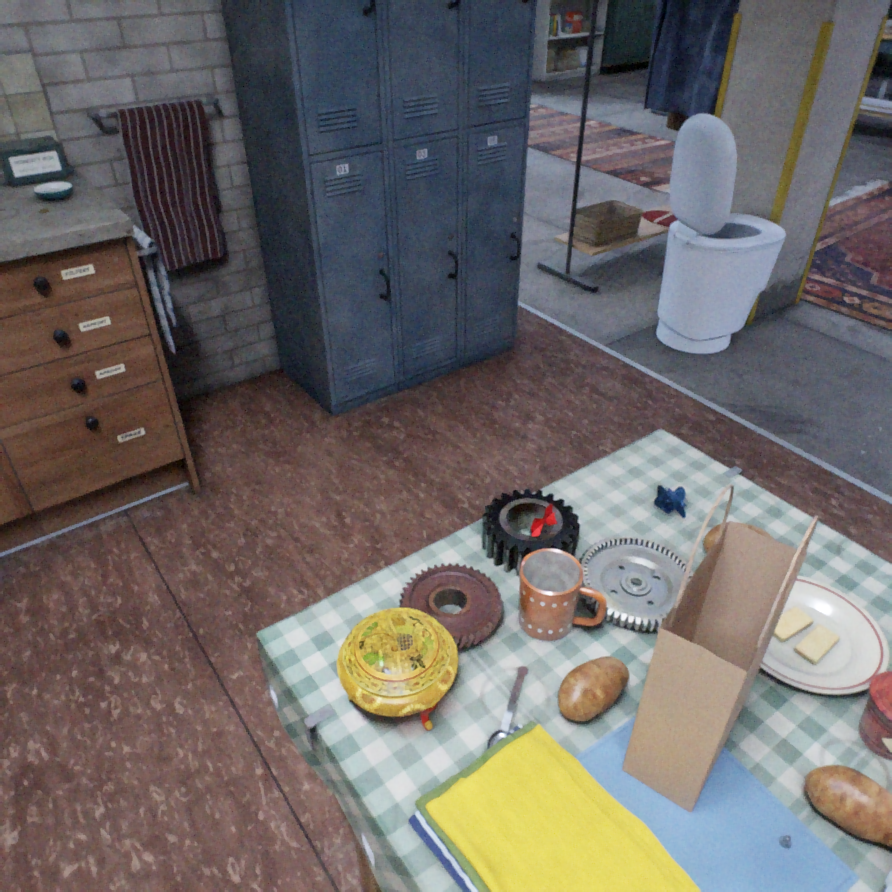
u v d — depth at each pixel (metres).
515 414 2.711
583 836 0.723
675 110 3.662
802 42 2.679
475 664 0.908
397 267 2.536
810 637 0.923
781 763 0.801
